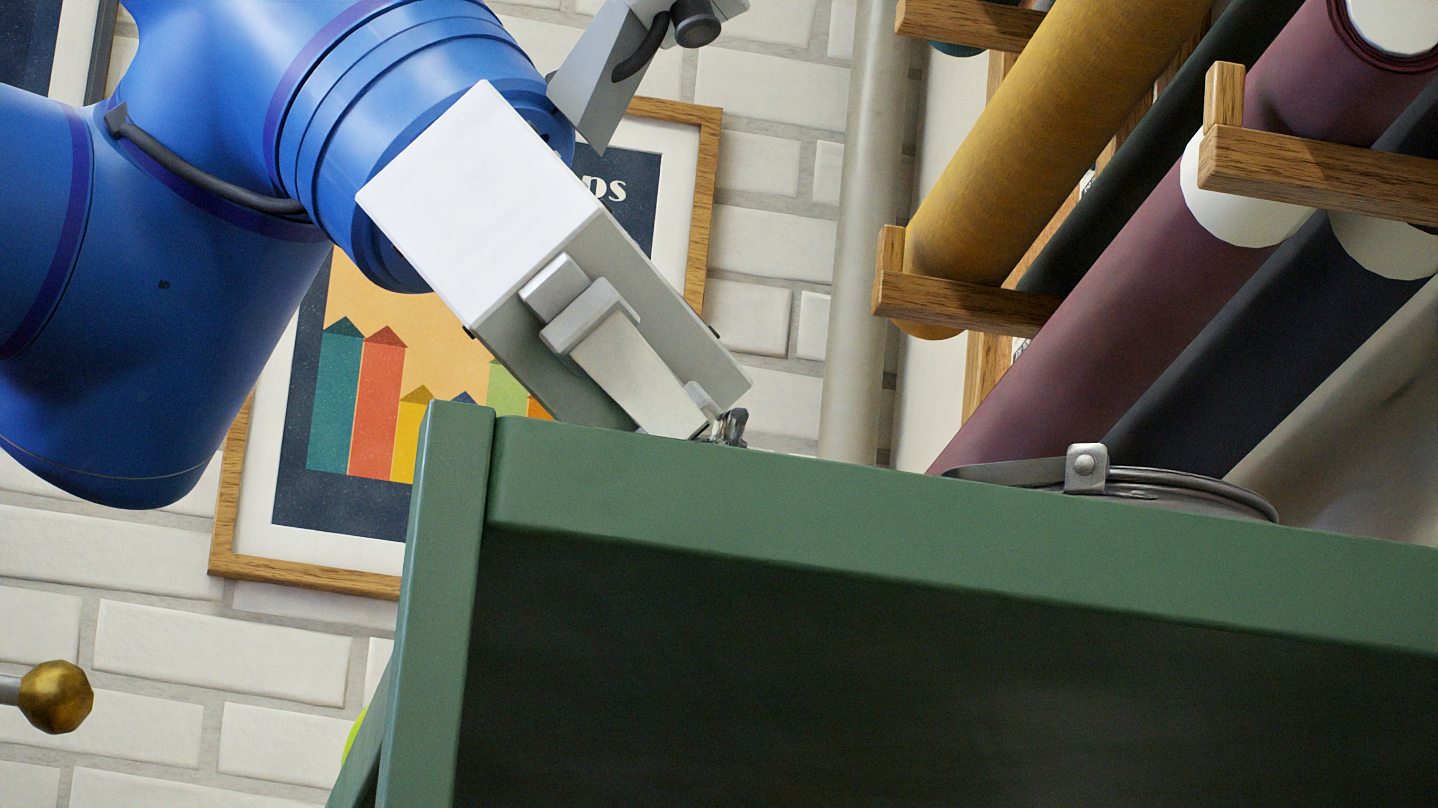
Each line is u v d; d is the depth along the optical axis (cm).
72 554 325.8
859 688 148.6
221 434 160.2
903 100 343.3
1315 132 174.5
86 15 337.5
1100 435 216.6
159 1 153.5
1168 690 145.0
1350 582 138.2
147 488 158.8
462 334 335.8
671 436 137.3
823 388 336.1
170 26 152.8
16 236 150.7
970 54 262.0
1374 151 175.1
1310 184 174.1
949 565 135.8
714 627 142.5
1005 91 228.3
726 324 341.0
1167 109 225.7
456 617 132.3
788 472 135.7
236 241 153.6
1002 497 136.8
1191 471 219.4
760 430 339.2
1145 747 153.1
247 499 328.5
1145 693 145.7
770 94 347.7
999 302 248.1
